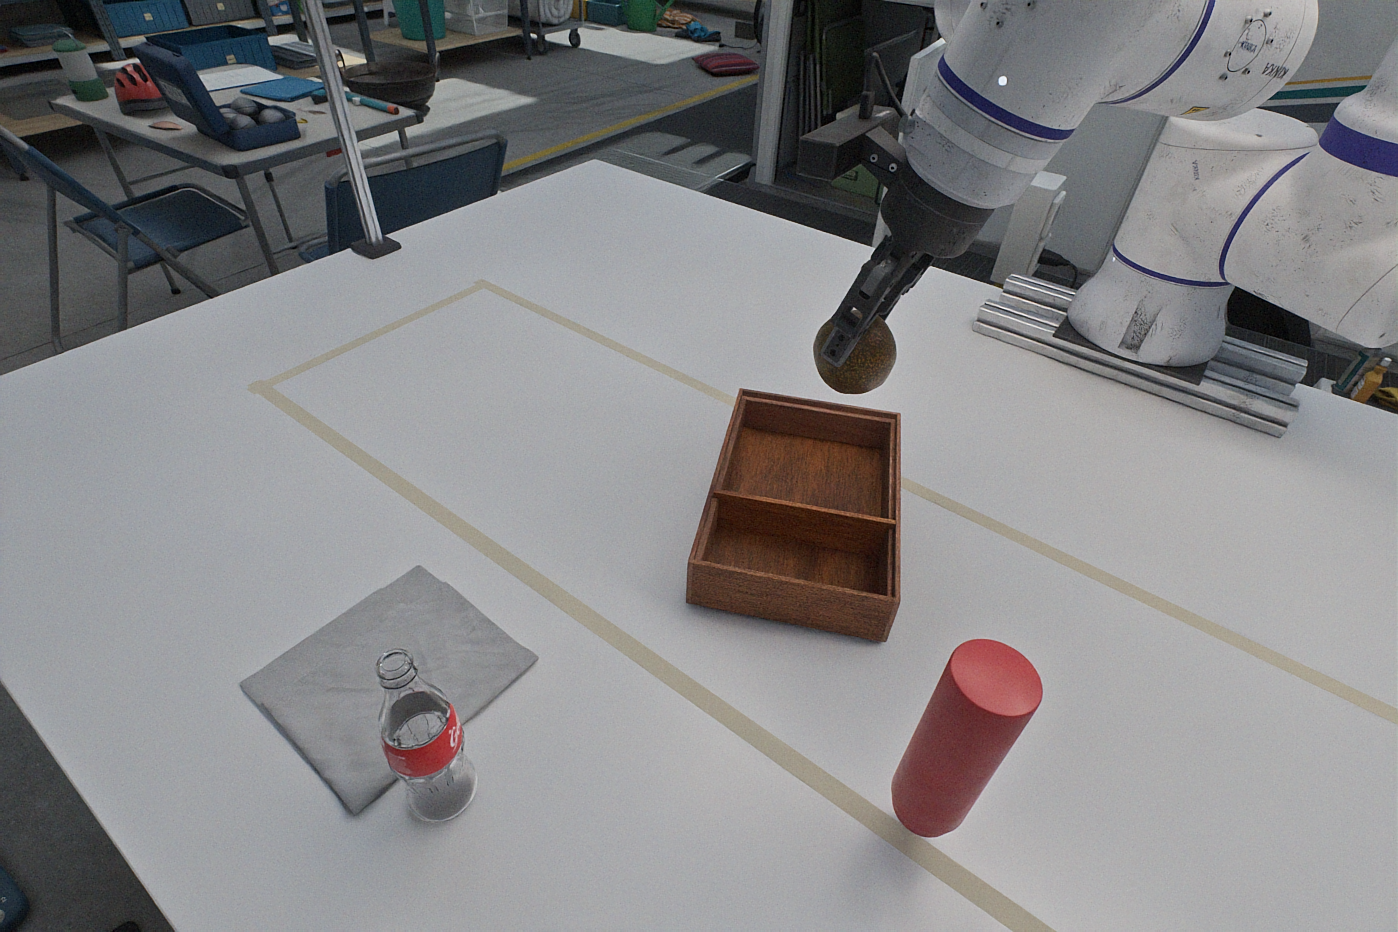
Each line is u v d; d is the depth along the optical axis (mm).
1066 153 3031
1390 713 640
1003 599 721
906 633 686
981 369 1036
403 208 1918
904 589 726
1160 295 937
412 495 801
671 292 1175
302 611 679
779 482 815
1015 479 858
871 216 3655
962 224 513
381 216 1893
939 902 512
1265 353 1022
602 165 1604
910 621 696
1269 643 692
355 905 498
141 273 2933
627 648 661
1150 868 535
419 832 535
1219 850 546
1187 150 852
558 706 616
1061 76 423
